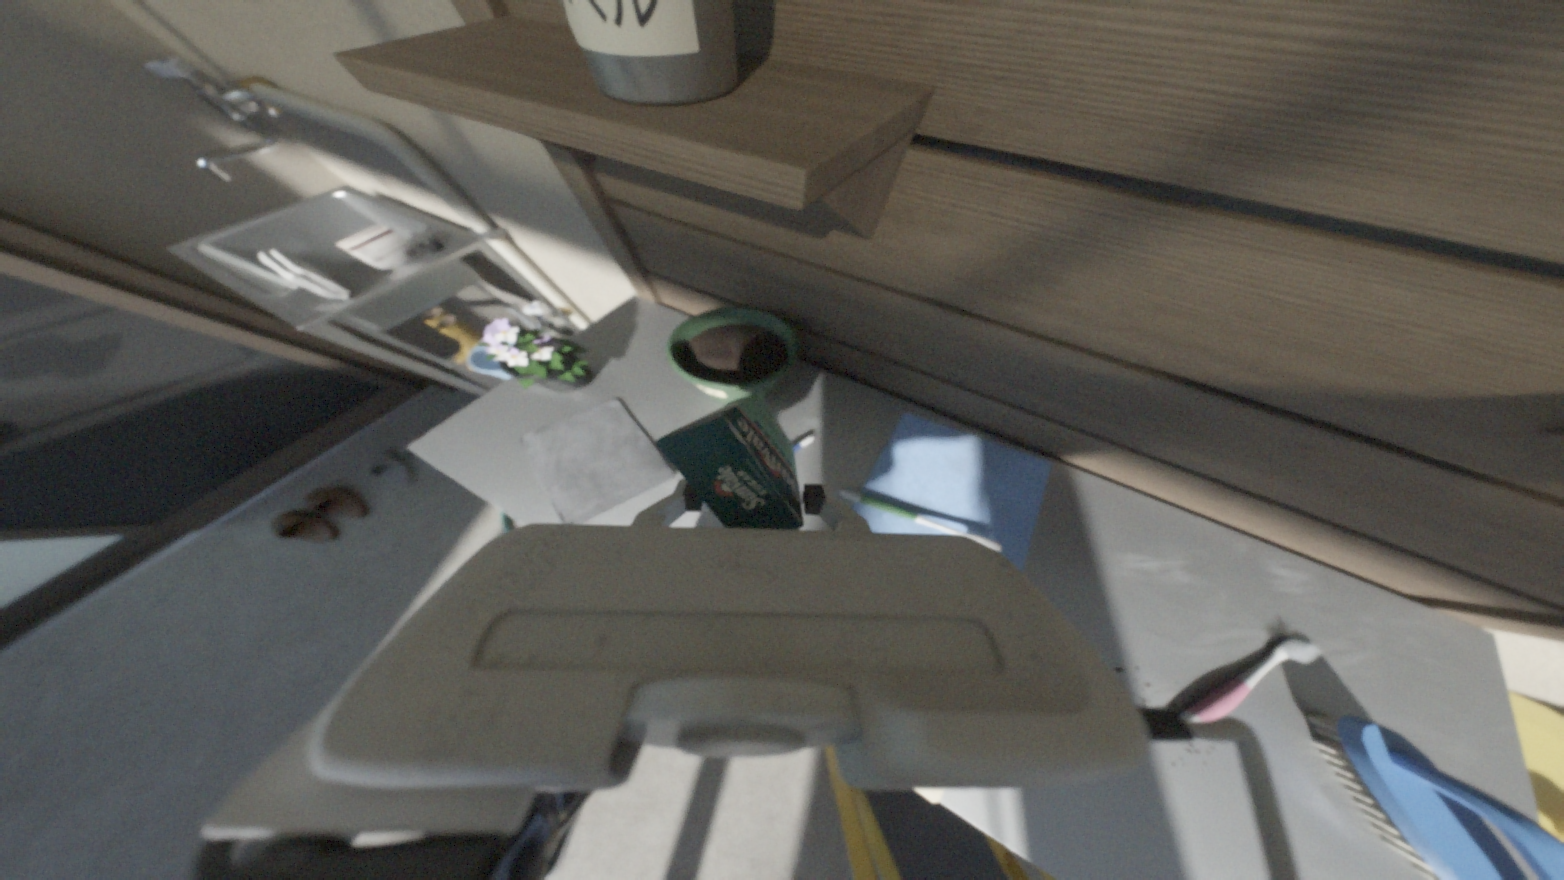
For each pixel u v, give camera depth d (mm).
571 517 350
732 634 83
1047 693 69
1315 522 298
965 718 60
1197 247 164
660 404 429
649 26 117
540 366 358
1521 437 172
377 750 57
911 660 79
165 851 727
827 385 443
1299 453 242
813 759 799
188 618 947
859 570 103
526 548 104
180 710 846
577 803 93
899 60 153
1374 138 115
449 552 1035
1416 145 113
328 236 795
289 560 1024
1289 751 264
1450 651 296
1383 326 158
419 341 1228
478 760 57
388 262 614
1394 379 175
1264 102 119
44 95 559
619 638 80
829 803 762
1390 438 203
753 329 396
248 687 869
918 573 103
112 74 587
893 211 220
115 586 988
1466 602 301
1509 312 136
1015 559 332
